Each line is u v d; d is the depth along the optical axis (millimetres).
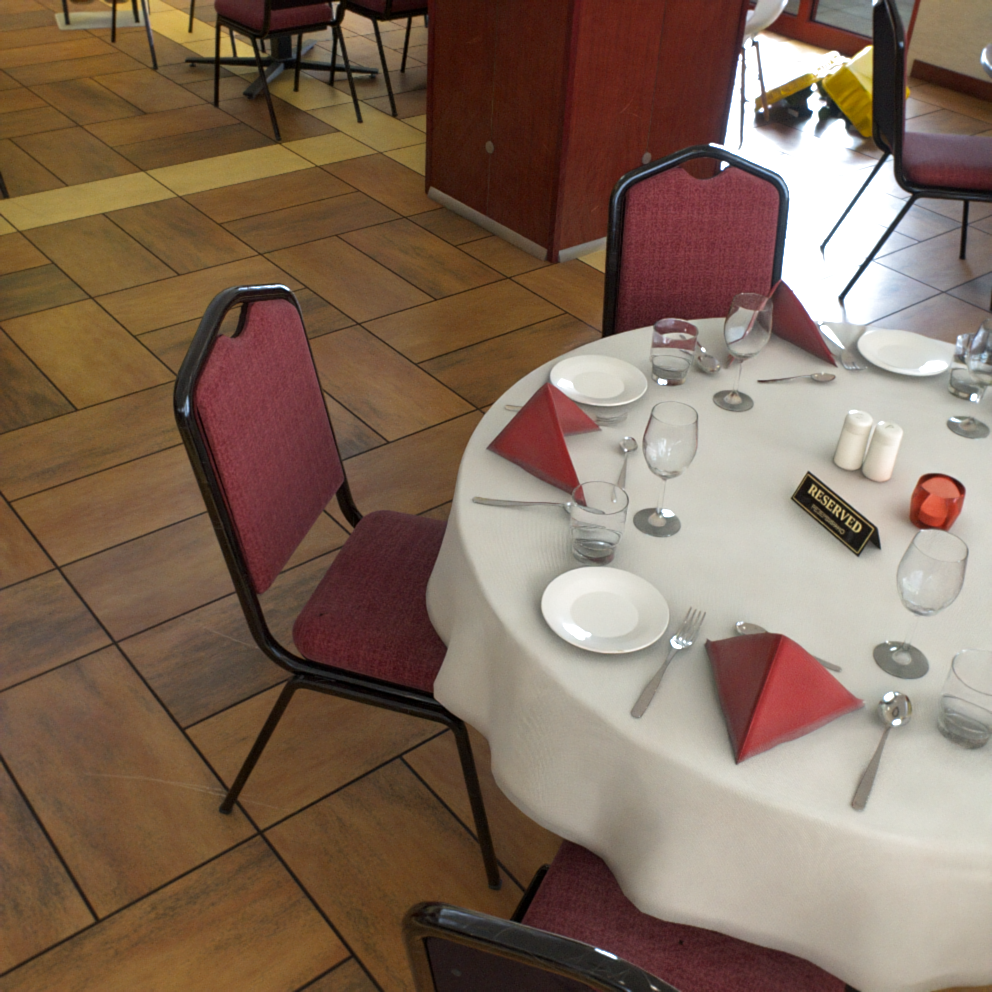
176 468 3029
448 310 3818
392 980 1908
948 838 1261
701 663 1460
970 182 3789
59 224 4200
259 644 1904
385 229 4312
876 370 2090
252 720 2346
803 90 5807
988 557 1665
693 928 1469
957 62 6053
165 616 2577
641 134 4124
